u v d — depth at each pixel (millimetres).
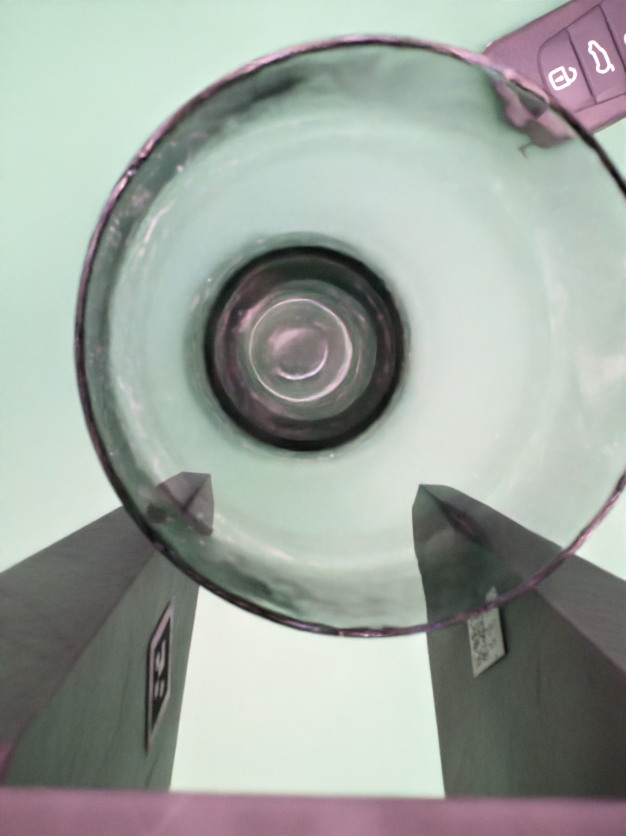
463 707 97
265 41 219
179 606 101
